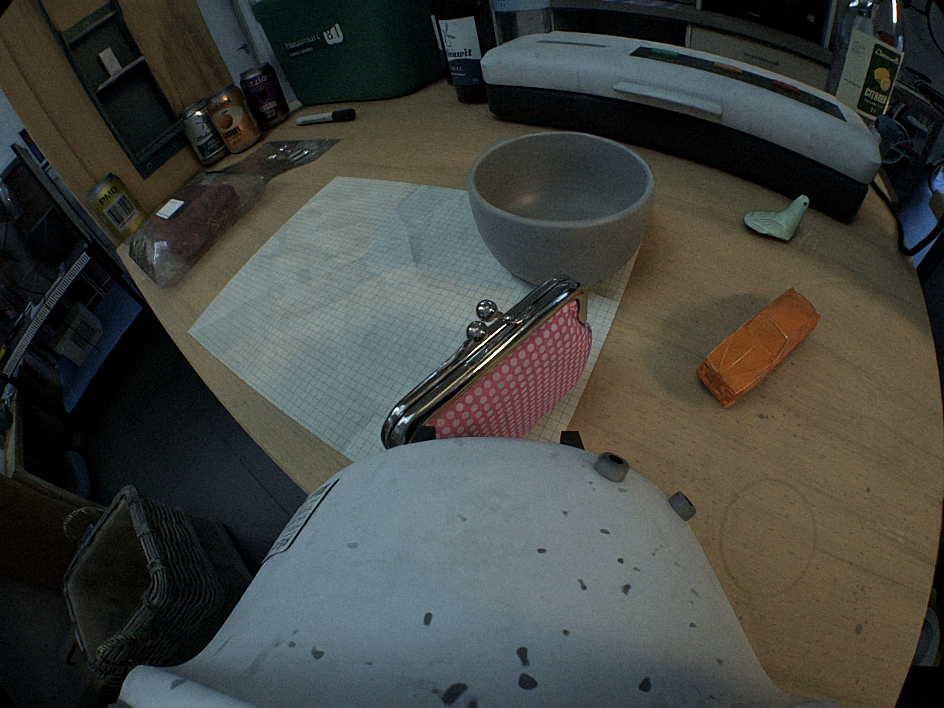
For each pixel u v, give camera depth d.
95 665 0.419
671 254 0.215
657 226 0.230
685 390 0.166
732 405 0.157
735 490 0.135
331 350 0.217
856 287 0.174
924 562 0.077
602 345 0.188
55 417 1.475
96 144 0.336
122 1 0.233
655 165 0.271
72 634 0.561
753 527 0.124
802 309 0.141
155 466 1.245
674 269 0.208
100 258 1.220
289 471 0.179
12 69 0.142
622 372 0.178
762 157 0.218
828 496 0.119
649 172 0.169
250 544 1.020
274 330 0.237
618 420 0.166
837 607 0.090
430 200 0.284
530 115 0.321
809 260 0.193
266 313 0.248
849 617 0.084
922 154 0.549
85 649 0.446
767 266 0.197
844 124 0.161
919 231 1.200
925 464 0.103
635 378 0.175
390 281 0.240
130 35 0.266
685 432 0.156
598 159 0.206
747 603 0.107
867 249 0.188
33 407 1.269
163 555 0.644
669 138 0.260
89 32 0.220
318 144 0.416
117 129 0.333
